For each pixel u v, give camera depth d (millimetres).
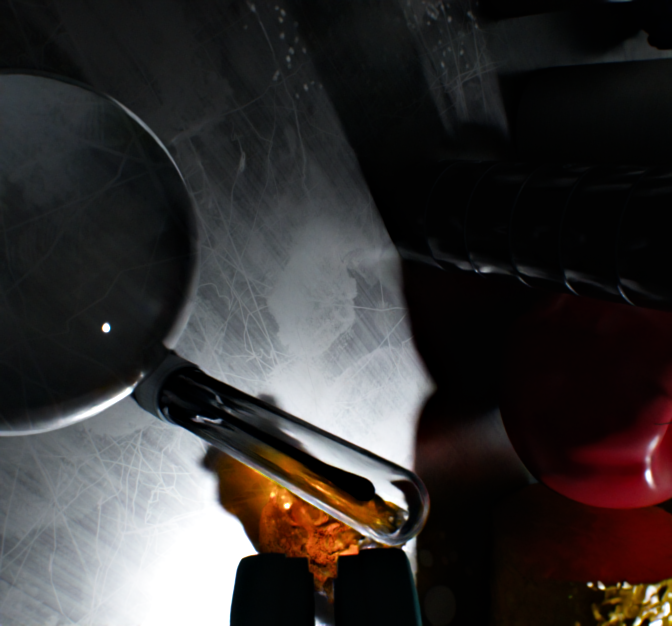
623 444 267
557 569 304
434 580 334
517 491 362
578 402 271
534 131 305
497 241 238
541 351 285
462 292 310
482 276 259
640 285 206
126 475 223
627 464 272
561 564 305
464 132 292
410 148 275
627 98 274
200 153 219
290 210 245
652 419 264
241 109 226
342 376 274
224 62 219
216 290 232
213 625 255
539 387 281
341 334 269
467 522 342
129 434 221
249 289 240
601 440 269
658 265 198
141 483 227
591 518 336
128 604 232
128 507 225
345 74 249
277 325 250
